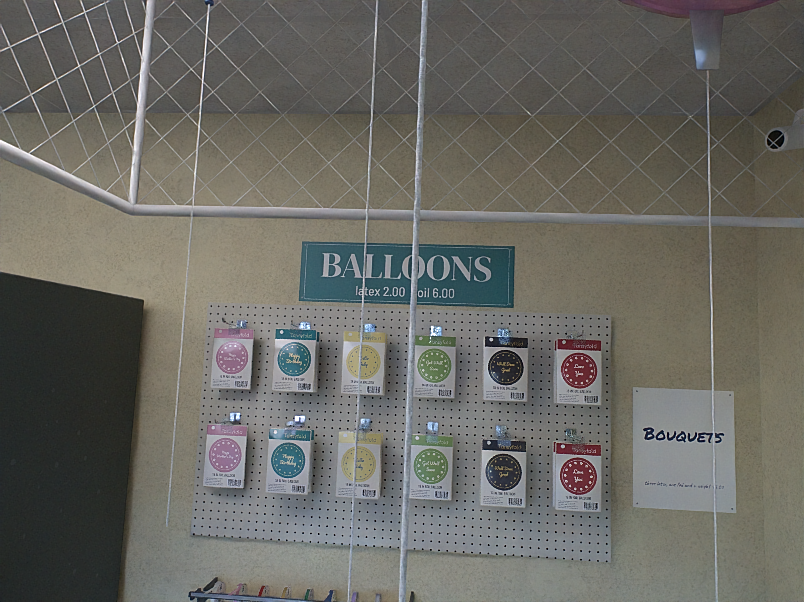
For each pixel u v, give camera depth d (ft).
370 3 4.380
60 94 6.185
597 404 5.425
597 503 5.328
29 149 6.629
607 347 5.819
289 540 5.852
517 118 6.222
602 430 5.734
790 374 5.222
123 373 5.791
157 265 6.354
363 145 6.323
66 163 6.574
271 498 5.913
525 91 5.703
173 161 6.475
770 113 5.693
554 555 5.640
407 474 0.581
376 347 5.647
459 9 4.414
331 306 6.086
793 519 5.110
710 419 5.715
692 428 5.719
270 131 6.425
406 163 6.262
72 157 6.576
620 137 6.112
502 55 5.050
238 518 5.916
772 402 5.501
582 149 6.129
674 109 5.970
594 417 5.754
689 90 5.550
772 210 5.603
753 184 5.950
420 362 5.744
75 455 5.088
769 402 5.553
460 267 6.076
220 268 6.294
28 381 4.497
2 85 6.026
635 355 5.853
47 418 4.721
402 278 6.111
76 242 6.458
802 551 4.966
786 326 5.308
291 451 5.599
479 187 6.170
